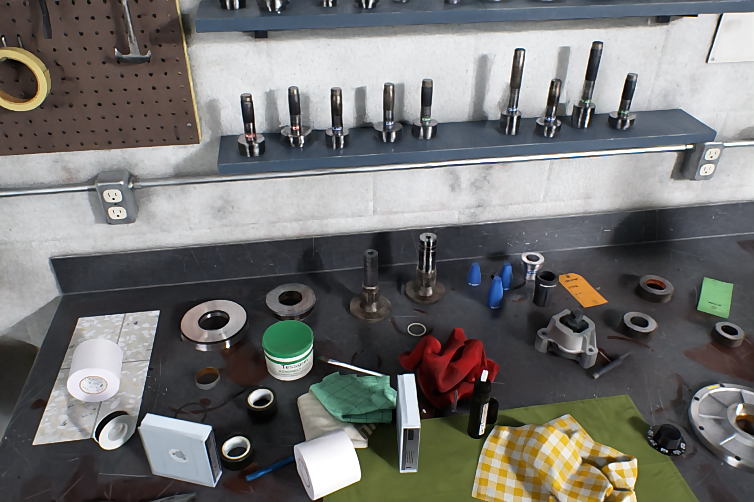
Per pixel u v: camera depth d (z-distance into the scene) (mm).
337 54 1157
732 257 1482
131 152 1202
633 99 1310
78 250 1307
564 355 1178
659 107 1331
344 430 1009
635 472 962
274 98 1187
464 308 1318
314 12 994
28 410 1080
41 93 1041
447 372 1101
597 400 1103
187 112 1153
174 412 1078
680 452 1007
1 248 1276
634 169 1414
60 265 1310
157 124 1152
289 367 1117
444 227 1412
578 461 977
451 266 1447
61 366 1168
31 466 984
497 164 1349
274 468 974
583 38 1215
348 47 1152
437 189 1361
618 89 1291
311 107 1208
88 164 1202
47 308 1378
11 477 967
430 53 1184
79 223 1271
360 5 1019
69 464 988
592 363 1170
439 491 948
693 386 1133
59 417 1065
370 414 1045
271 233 1358
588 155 1347
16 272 1314
